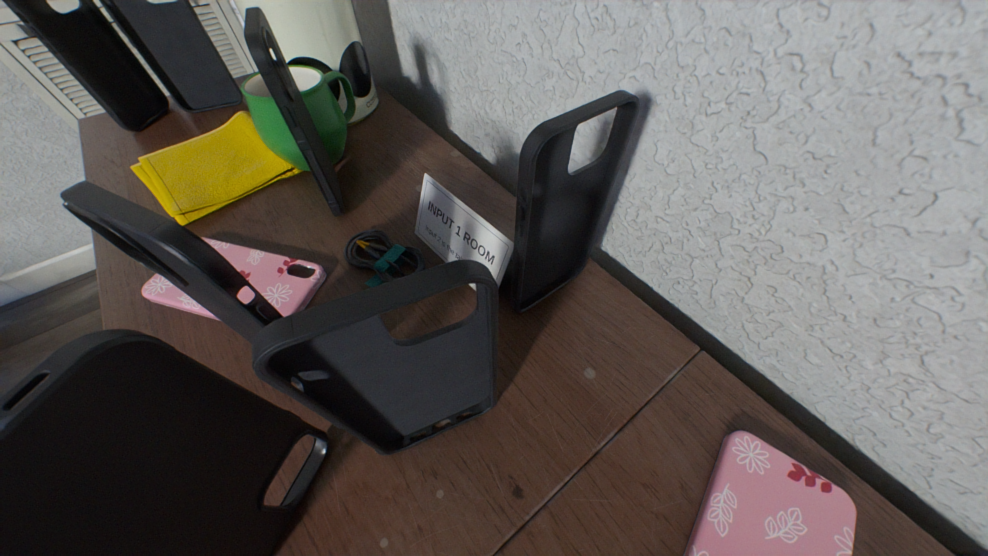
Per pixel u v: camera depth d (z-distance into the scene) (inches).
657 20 8.36
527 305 11.74
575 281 12.45
